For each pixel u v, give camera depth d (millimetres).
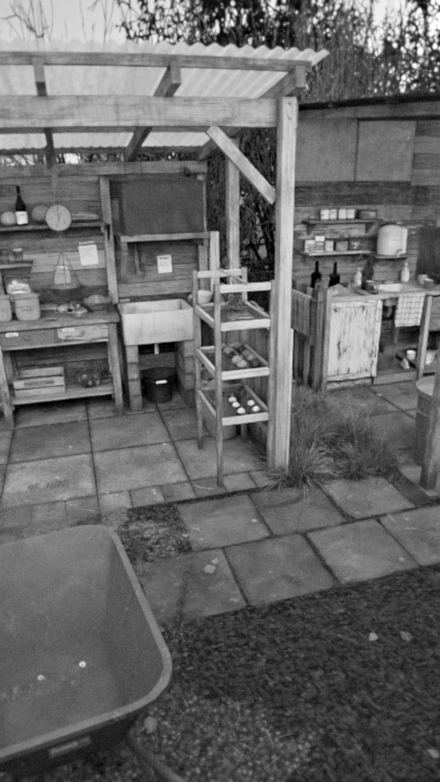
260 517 3095
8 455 3863
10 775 1419
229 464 3684
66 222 3949
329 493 3291
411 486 3372
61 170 4133
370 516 3060
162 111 2569
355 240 4907
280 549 2818
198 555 2786
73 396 4339
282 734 1848
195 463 3706
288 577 2614
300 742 1817
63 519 3101
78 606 1912
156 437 4097
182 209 4162
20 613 1852
